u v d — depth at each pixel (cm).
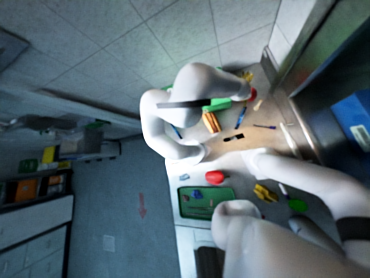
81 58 46.8
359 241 15.9
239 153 54.7
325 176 22.8
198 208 56.3
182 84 20.0
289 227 43.2
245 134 55.4
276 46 44.7
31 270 166.8
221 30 42.0
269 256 13.0
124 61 50.4
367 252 14.6
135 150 197.0
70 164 258.3
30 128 111.4
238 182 52.4
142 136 197.4
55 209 202.6
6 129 94.6
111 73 56.3
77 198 228.6
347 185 21.2
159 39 42.8
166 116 25.5
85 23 35.5
